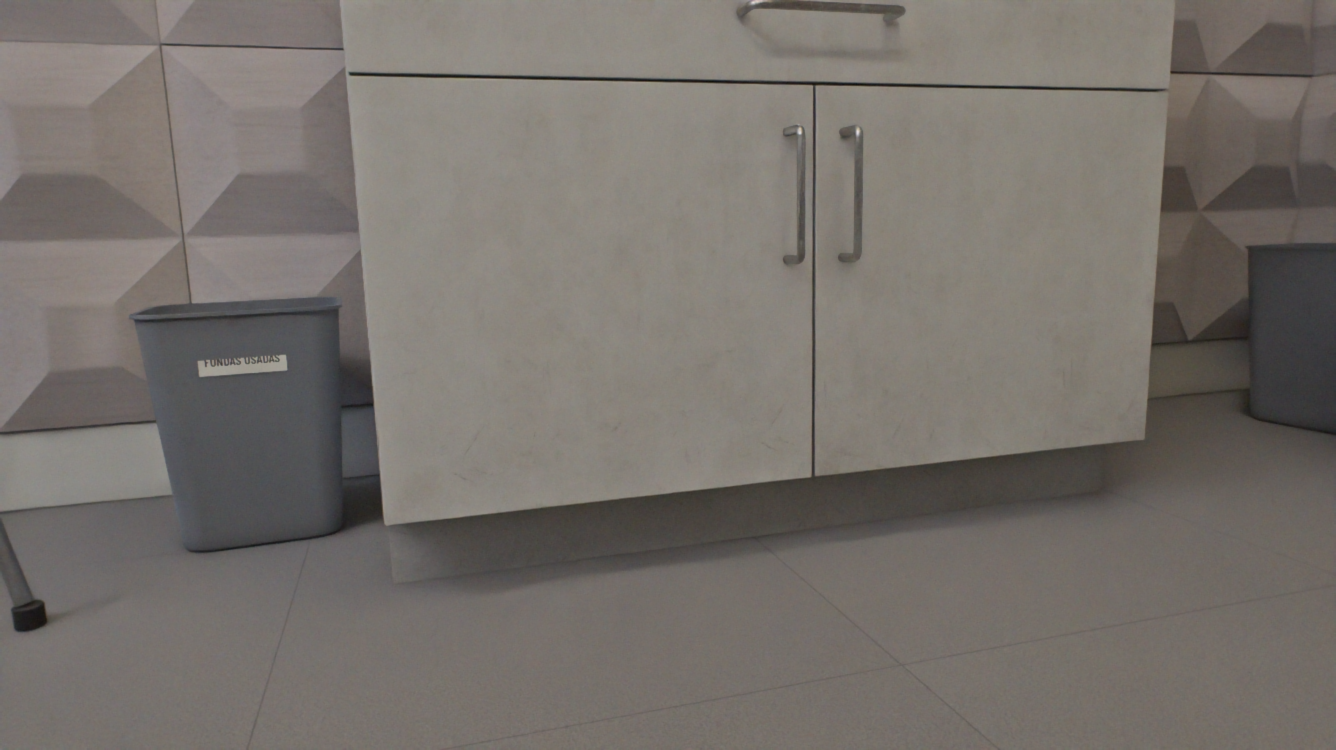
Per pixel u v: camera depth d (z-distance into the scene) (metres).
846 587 0.868
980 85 0.936
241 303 1.109
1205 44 1.590
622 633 0.783
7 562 0.817
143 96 1.139
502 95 0.799
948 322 0.970
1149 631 0.760
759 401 0.920
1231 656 0.714
